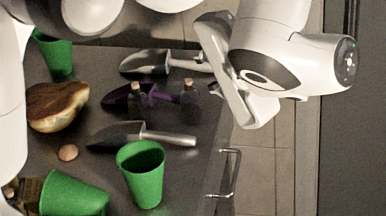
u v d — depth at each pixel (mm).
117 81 1647
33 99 1546
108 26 726
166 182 1401
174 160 1444
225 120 1608
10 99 748
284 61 1021
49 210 1315
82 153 1480
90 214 1314
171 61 1635
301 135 1879
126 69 1675
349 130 1862
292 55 1021
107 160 1459
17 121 769
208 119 1527
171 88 1614
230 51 1040
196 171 1417
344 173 1955
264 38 1013
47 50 1617
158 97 1553
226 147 1644
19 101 764
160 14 1745
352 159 1920
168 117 1542
